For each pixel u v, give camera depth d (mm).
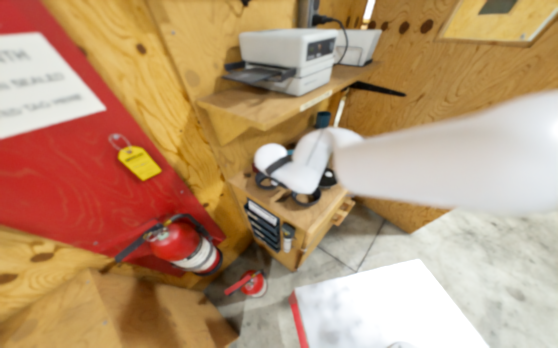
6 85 241
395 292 490
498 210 115
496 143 101
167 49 357
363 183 191
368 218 1541
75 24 263
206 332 719
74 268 457
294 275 1231
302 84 403
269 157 357
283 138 866
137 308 504
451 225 1467
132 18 301
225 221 902
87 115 315
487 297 1104
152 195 498
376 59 916
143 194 476
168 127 442
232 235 1052
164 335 498
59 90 277
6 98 246
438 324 438
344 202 915
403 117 973
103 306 414
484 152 105
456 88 758
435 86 805
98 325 389
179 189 558
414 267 535
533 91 621
